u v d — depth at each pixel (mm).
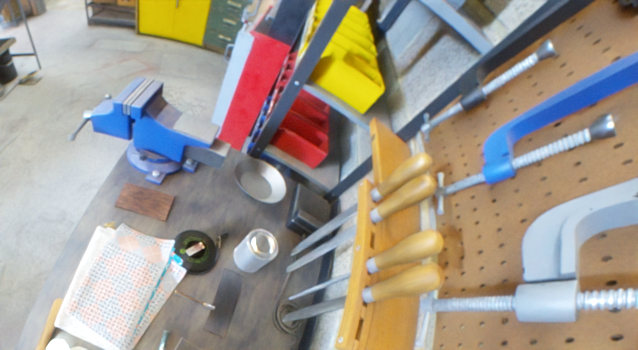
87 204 1458
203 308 527
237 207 536
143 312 512
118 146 1477
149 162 518
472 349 124
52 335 517
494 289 103
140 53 1535
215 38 1349
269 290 529
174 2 1075
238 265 524
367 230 229
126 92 357
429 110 164
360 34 223
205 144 412
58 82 1515
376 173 244
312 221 467
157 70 1520
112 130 468
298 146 479
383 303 226
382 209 205
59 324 504
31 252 1446
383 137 238
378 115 285
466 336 134
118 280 504
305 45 256
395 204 182
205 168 540
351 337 224
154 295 518
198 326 525
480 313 119
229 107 1006
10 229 1452
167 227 534
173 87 1508
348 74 224
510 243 84
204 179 539
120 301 503
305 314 354
